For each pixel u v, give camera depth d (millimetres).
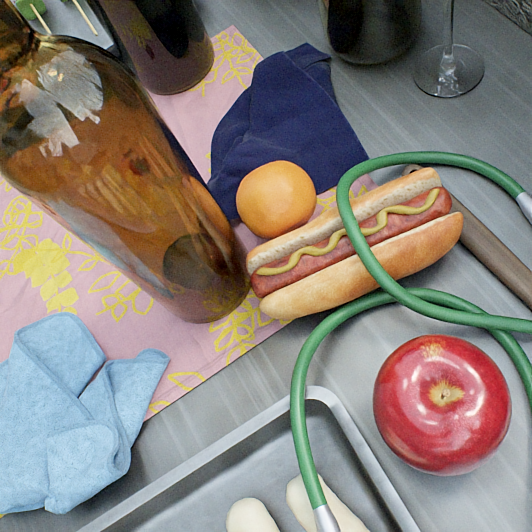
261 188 402
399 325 400
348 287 382
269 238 426
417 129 469
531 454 347
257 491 369
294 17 557
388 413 313
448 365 312
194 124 522
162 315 443
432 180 393
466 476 350
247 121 507
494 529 334
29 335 444
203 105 530
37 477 378
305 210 412
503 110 459
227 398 404
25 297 476
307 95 480
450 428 297
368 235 383
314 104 479
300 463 336
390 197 392
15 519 398
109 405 402
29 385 414
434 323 395
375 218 386
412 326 398
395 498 325
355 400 384
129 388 405
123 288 461
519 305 388
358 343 401
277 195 400
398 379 314
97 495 393
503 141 447
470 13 511
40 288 477
